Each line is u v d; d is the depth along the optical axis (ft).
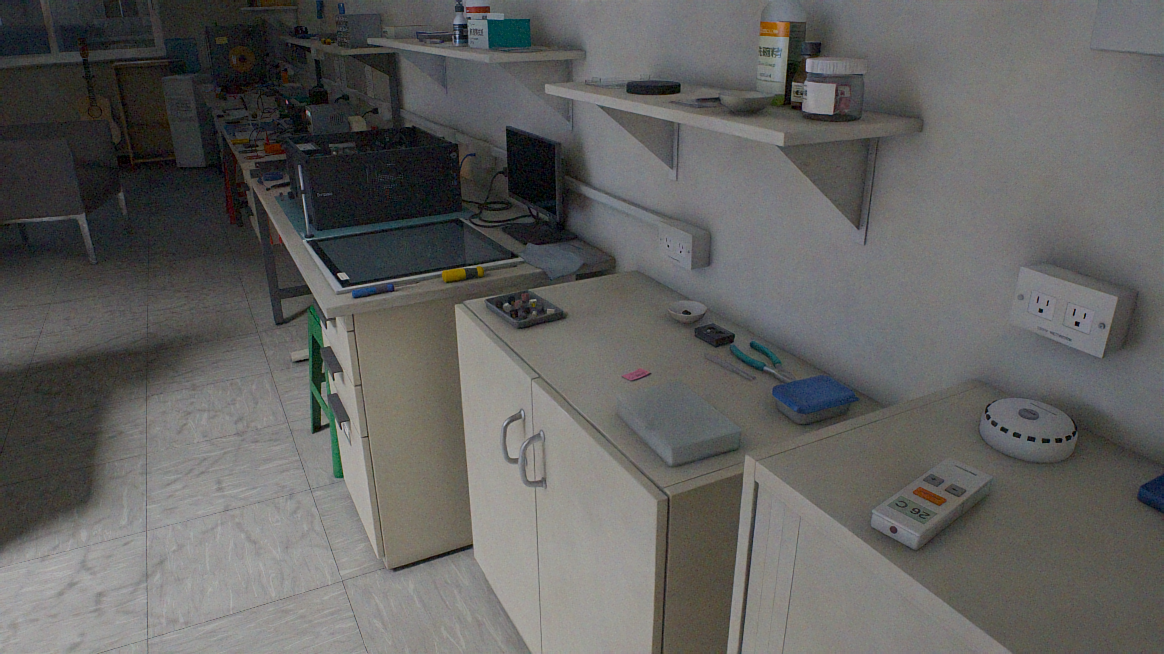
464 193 8.505
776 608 2.967
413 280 5.840
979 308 3.406
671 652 3.675
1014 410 2.975
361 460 6.090
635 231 5.970
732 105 3.587
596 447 3.742
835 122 3.388
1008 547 2.401
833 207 4.087
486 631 5.843
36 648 5.627
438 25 9.178
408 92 10.820
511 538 5.260
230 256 14.619
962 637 2.153
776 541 2.891
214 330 11.294
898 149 3.640
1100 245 2.875
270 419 8.857
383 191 8.107
